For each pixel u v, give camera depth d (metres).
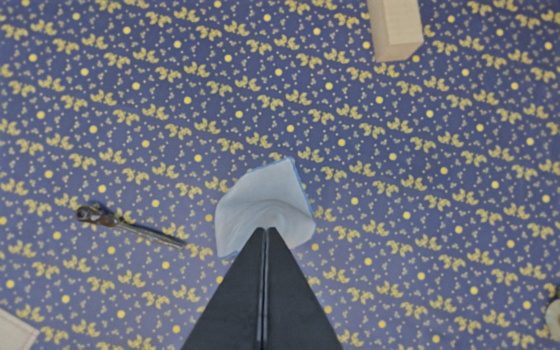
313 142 0.437
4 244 0.411
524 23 0.464
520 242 0.432
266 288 0.118
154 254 0.415
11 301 0.404
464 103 0.449
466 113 0.447
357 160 0.436
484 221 0.433
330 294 0.417
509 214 0.435
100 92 0.434
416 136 0.442
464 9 0.463
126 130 0.430
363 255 0.424
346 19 0.456
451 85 0.451
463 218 0.433
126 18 0.446
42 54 0.437
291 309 0.105
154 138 0.430
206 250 0.418
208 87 0.440
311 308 0.106
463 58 0.455
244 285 0.118
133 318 0.407
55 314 0.404
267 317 0.105
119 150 0.427
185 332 0.407
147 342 0.404
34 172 0.421
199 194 0.425
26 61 0.435
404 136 0.441
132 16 0.446
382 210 0.430
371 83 0.447
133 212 0.420
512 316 0.422
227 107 0.438
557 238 0.434
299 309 0.105
